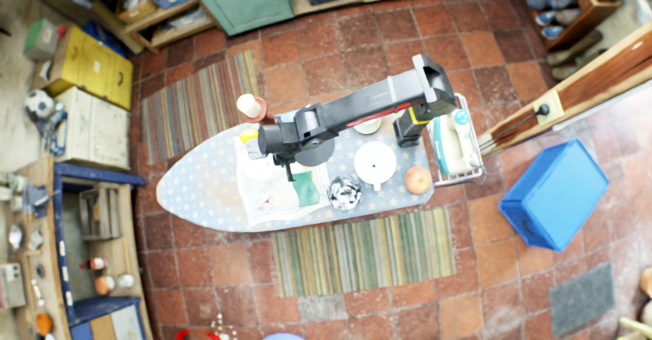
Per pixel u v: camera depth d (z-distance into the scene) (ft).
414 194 2.709
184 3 5.461
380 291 5.303
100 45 5.544
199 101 6.448
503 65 5.588
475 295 5.010
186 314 5.762
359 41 6.118
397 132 2.424
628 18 3.404
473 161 2.200
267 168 2.820
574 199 4.034
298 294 5.501
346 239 5.531
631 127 4.865
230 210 2.939
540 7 5.292
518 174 5.229
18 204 3.451
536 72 5.449
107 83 5.867
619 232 4.609
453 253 5.210
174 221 6.110
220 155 3.045
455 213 5.320
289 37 6.374
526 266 4.924
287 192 2.881
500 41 5.673
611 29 3.914
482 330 4.871
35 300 3.230
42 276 3.214
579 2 3.875
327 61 6.147
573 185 4.071
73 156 4.625
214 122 6.297
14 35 3.956
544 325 4.639
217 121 6.290
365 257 5.432
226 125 6.243
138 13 5.338
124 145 6.306
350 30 6.190
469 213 5.285
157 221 6.177
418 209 5.436
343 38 6.181
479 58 5.687
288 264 5.612
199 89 6.500
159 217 6.183
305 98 6.093
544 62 5.450
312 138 1.722
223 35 6.667
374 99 1.517
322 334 5.317
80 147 4.846
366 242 5.473
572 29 4.438
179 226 6.075
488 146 3.693
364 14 6.220
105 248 5.586
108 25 5.736
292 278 5.558
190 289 5.828
